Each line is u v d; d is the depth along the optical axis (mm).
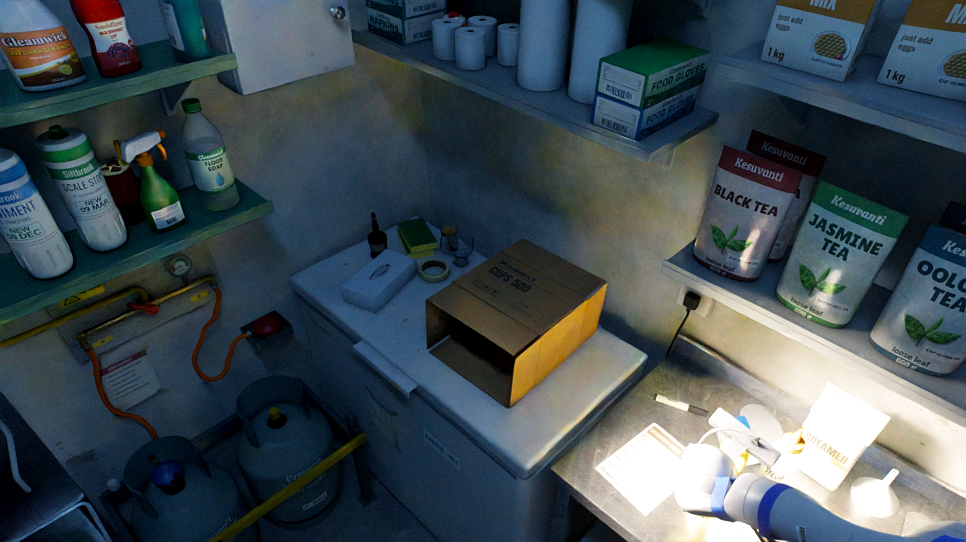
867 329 1101
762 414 1503
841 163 1162
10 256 1280
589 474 1357
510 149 1788
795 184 1058
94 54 1112
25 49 1034
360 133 1851
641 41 1337
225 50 1357
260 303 1881
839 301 1060
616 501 1308
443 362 1602
